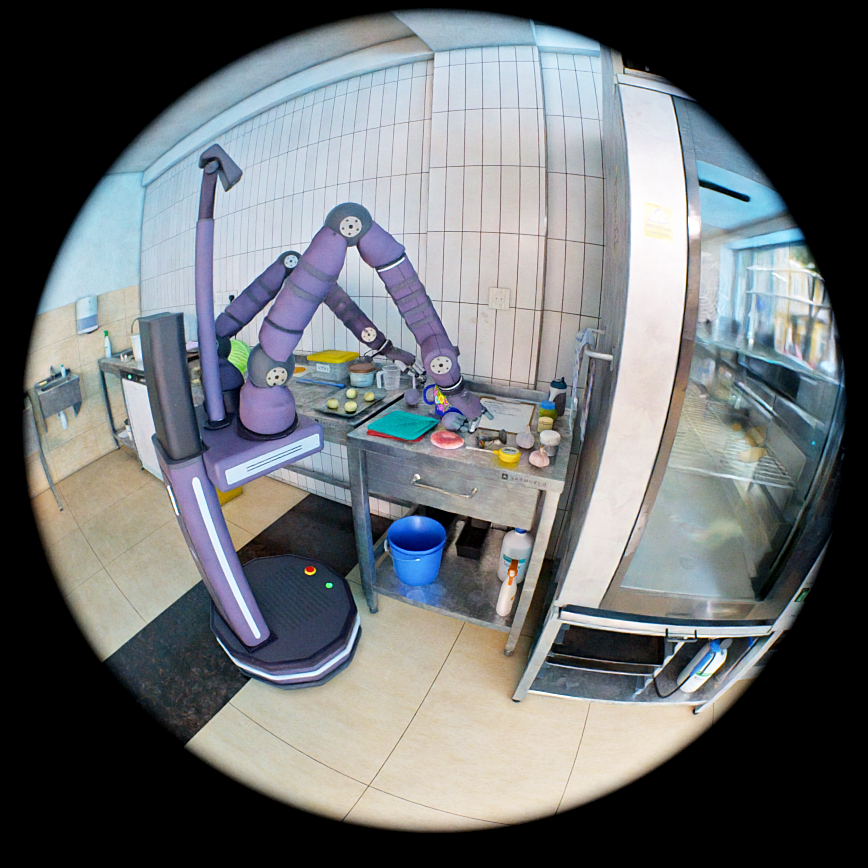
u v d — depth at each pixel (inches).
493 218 52.62
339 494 89.73
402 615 59.67
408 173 56.91
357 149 58.05
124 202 79.83
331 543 76.56
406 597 54.54
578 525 30.33
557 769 29.89
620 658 34.80
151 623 45.70
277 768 27.99
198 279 28.99
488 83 42.42
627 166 16.91
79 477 82.76
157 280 95.81
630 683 38.17
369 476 47.97
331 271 27.34
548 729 37.06
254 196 70.25
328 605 49.08
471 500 43.24
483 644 53.84
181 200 80.33
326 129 58.16
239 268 78.90
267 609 46.42
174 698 33.16
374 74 49.60
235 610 35.97
